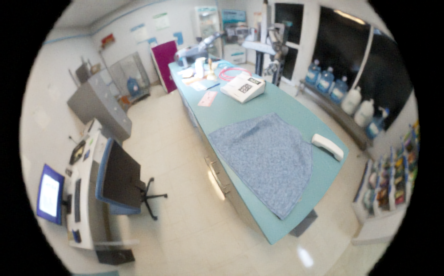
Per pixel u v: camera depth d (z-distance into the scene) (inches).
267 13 27.36
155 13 61.79
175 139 64.95
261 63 55.30
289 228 9.31
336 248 17.49
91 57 45.48
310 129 17.55
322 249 20.77
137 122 80.08
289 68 85.75
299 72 78.00
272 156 15.25
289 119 19.44
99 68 49.89
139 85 113.71
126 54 78.93
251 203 11.99
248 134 17.53
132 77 101.72
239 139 17.21
